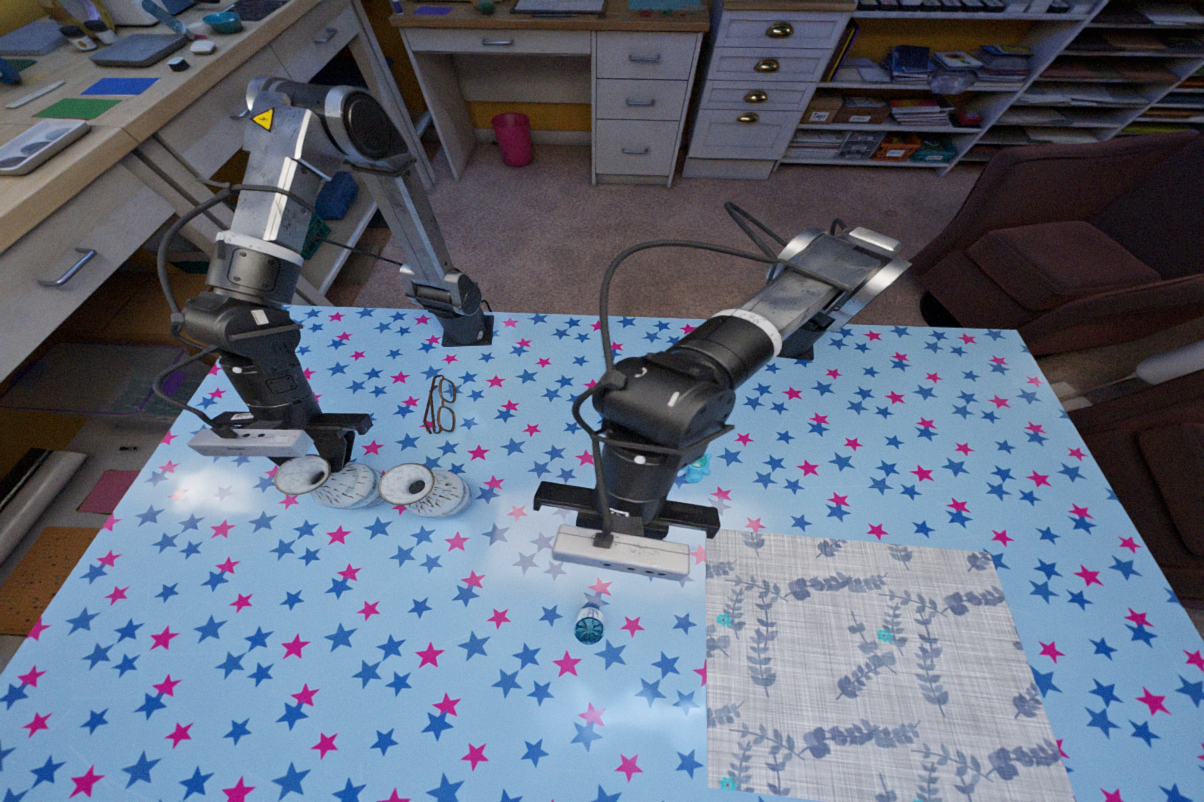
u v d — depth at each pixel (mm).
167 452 616
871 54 1854
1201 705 448
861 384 669
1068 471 588
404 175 423
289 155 317
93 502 1086
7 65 847
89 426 1206
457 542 544
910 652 474
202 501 576
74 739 441
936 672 464
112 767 428
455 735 440
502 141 2100
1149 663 468
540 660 474
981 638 481
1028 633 484
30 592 972
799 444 614
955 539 541
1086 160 1207
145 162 875
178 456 612
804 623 491
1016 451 605
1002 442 613
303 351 714
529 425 634
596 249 1884
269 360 352
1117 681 460
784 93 1719
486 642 484
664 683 462
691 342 250
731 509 564
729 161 2080
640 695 457
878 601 502
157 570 529
